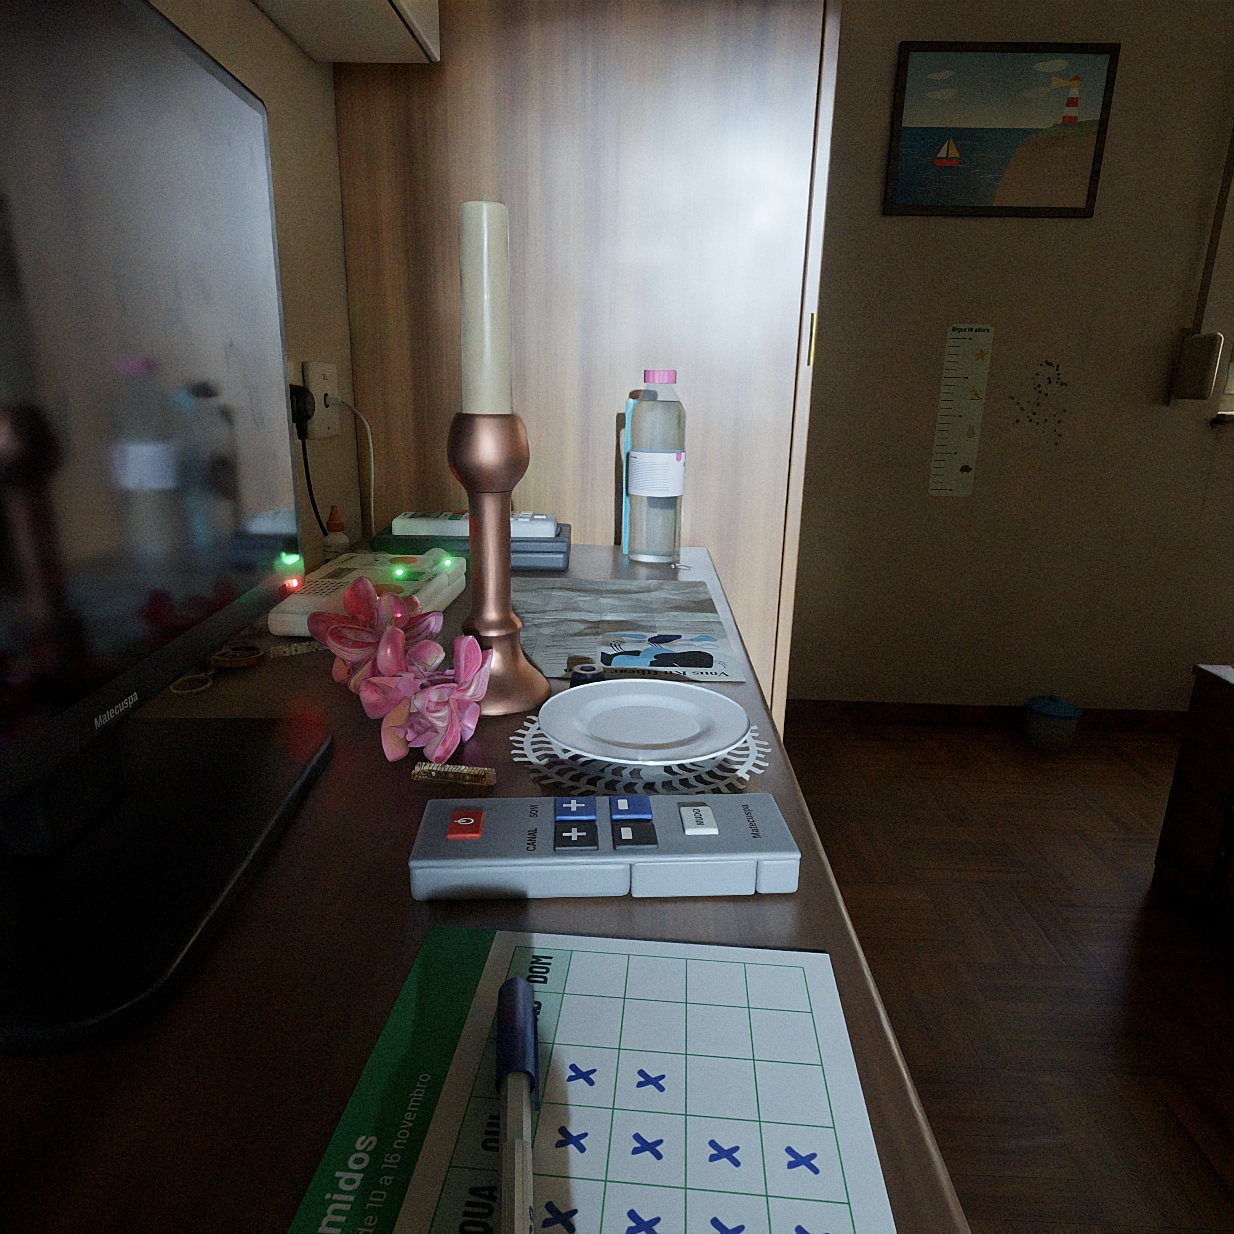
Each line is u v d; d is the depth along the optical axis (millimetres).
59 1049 255
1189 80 2040
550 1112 239
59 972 274
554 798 377
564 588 829
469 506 506
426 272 1014
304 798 414
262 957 301
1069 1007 1386
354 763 452
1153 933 1578
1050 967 1480
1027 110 2053
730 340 1024
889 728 2488
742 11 929
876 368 2246
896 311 2205
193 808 378
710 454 1062
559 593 809
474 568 514
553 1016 275
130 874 328
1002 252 2158
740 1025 273
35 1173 219
